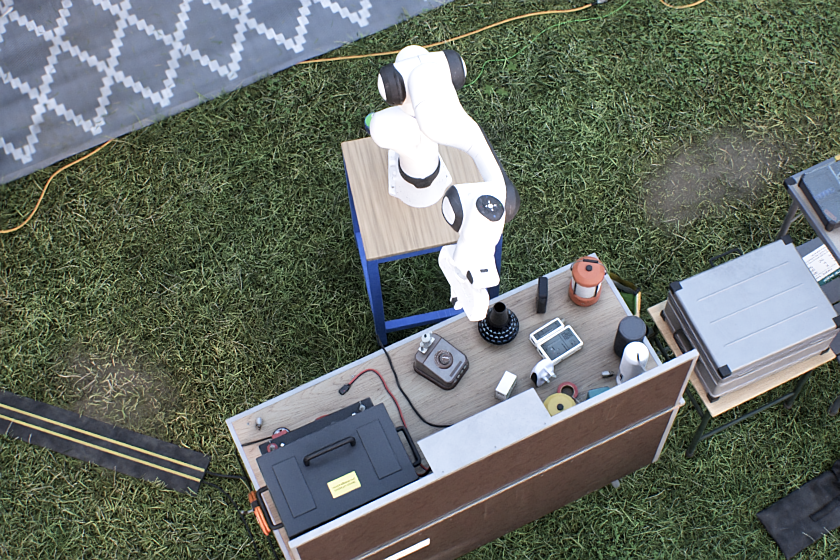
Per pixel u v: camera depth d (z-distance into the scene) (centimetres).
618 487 416.0
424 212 387.2
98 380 436.4
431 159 370.1
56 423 429.0
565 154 468.2
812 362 384.1
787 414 425.0
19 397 434.2
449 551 368.5
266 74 487.0
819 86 479.1
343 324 442.0
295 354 438.3
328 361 435.2
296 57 489.5
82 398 433.9
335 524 303.0
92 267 454.9
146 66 490.0
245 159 471.7
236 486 419.5
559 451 335.1
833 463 417.5
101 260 454.6
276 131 476.9
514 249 451.7
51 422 429.2
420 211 387.4
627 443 358.1
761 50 486.3
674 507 412.3
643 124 474.1
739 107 474.4
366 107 479.2
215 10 500.6
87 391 434.8
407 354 357.4
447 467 308.2
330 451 321.3
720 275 374.9
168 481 420.1
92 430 427.7
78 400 433.5
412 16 496.9
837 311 407.5
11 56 493.6
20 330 445.2
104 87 486.4
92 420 430.1
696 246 452.2
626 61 484.8
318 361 437.4
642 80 482.3
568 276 366.3
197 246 456.3
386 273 450.4
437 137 314.3
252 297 448.3
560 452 336.3
